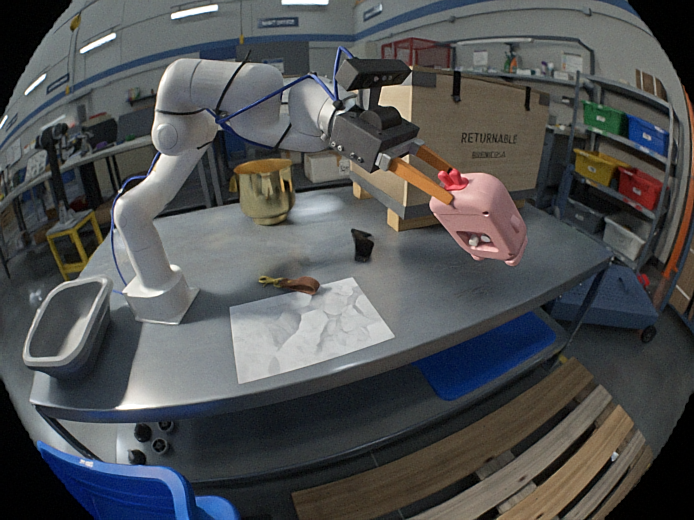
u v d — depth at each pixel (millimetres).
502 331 1027
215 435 699
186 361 466
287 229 926
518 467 614
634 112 1526
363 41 6314
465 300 613
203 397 405
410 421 761
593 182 1785
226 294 641
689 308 945
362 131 328
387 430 739
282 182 878
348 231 907
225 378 443
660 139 1064
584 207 1923
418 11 4038
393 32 4983
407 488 619
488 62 3122
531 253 776
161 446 614
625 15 915
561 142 2112
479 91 720
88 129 2015
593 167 1774
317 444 703
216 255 793
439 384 846
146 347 484
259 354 493
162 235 914
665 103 858
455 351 964
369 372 498
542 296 624
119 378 407
